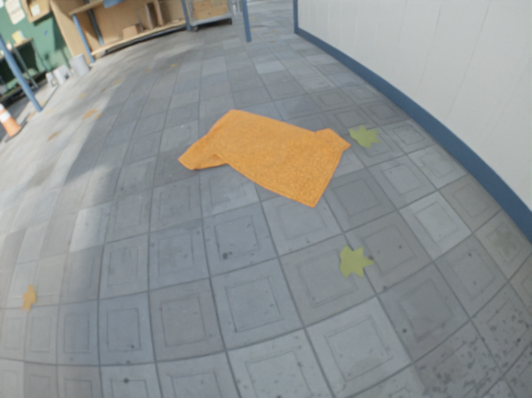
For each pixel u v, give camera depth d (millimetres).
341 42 1430
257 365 368
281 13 3324
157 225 616
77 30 1965
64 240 527
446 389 294
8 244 442
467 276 490
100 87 1535
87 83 1696
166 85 1365
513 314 383
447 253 548
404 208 668
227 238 601
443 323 413
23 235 494
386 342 400
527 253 502
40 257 454
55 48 2141
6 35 1399
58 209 617
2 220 511
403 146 877
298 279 522
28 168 786
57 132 1046
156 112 1106
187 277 509
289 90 1212
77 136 989
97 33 2484
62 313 351
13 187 671
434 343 380
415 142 898
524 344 315
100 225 595
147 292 465
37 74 2074
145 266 516
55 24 1908
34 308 323
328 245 590
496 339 351
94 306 399
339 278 522
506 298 421
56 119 1192
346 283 512
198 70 1514
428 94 881
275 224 637
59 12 1512
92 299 413
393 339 403
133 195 696
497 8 453
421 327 414
